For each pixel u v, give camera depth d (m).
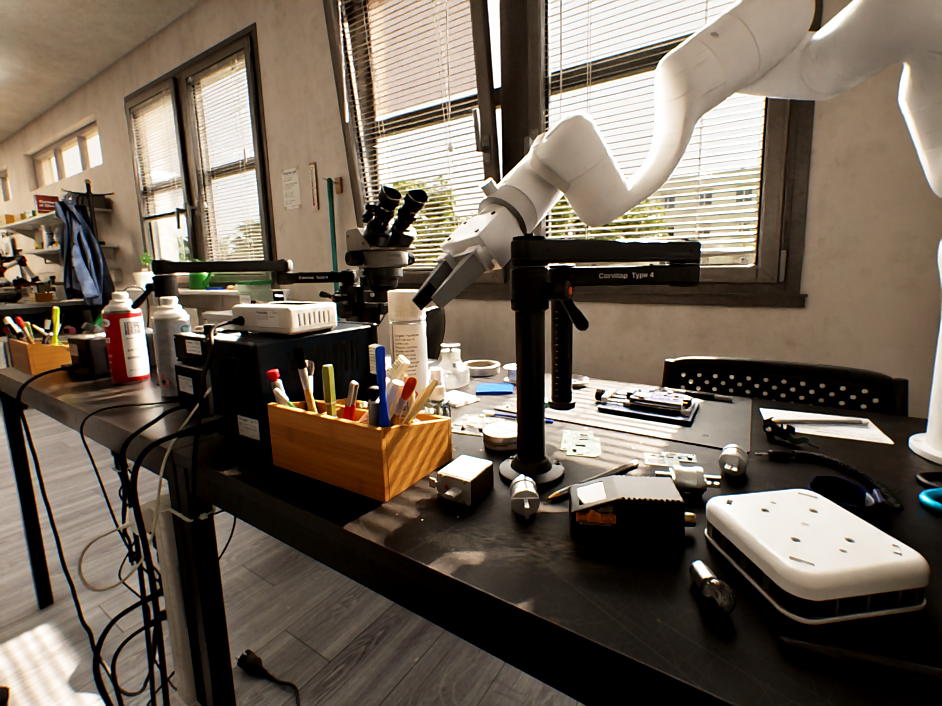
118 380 0.998
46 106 4.082
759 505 0.383
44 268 4.855
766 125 1.180
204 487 0.585
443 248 0.548
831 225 1.149
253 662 1.072
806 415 0.711
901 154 1.060
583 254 0.502
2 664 1.108
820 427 0.658
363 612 1.254
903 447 0.582
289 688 1.029
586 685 0.301
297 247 2.375
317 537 0.456
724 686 0.258
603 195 0.531
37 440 2.634
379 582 0.410
